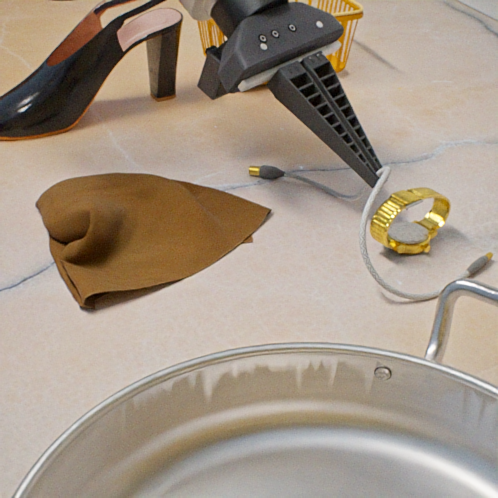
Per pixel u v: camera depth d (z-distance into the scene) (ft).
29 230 2.588
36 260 2.461
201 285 2.368
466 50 3.773
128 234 2.514
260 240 2.551
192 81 3.488
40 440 1.902
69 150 3.003
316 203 2.723
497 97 3.377
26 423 1.943
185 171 2.886
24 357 2.124
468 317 2.260
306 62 2.531
